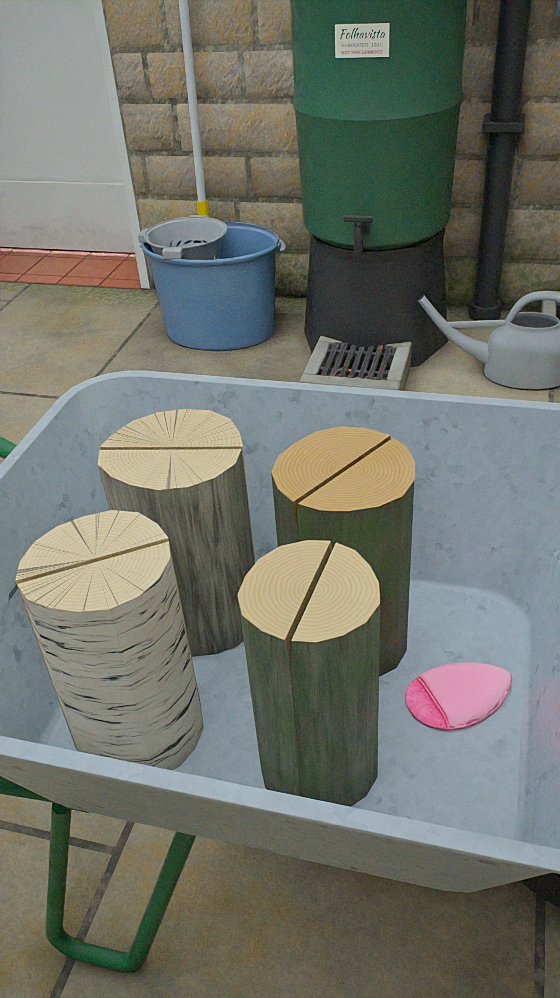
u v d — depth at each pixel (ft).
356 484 2.660
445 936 3.387
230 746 2.879
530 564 3.251
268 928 3.456
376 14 5.379
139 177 7.907
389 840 2.010
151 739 2.674
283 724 2.406
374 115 5.749
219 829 2.424
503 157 6.709
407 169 6.013
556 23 6.287
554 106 6.629
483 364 6.991
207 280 7.014
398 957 3.335
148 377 3.466
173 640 2.545
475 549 3.338
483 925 3.413
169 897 3.040
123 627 2.353
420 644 3.186
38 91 8.578
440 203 6.358
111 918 3.530
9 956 3.429
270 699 2.363
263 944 3.407
